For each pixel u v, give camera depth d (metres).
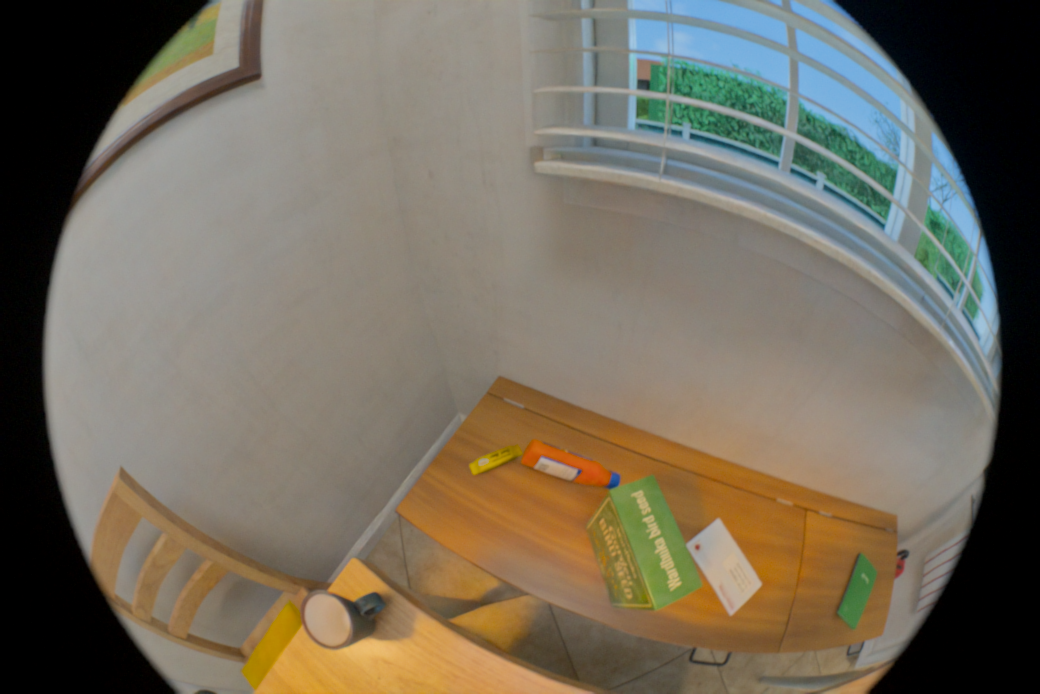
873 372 0.276
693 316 0.461
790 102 0.174
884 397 0.272
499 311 0.698
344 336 0.612
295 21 0.131
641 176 0.267
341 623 0.195
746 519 0.507
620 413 0.725
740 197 0.250
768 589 0.368
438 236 0.627
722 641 0.316
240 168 0.255
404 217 0.633
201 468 0.315
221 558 0.251
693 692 0.416
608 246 0.462
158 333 0.211
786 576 0.373
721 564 0.445
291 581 0.401
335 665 0.159
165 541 0.149
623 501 0.371
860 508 0.400
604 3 0.187
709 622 0.359
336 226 0.491
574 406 0.783
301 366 0.524
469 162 0.464
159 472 0.214
